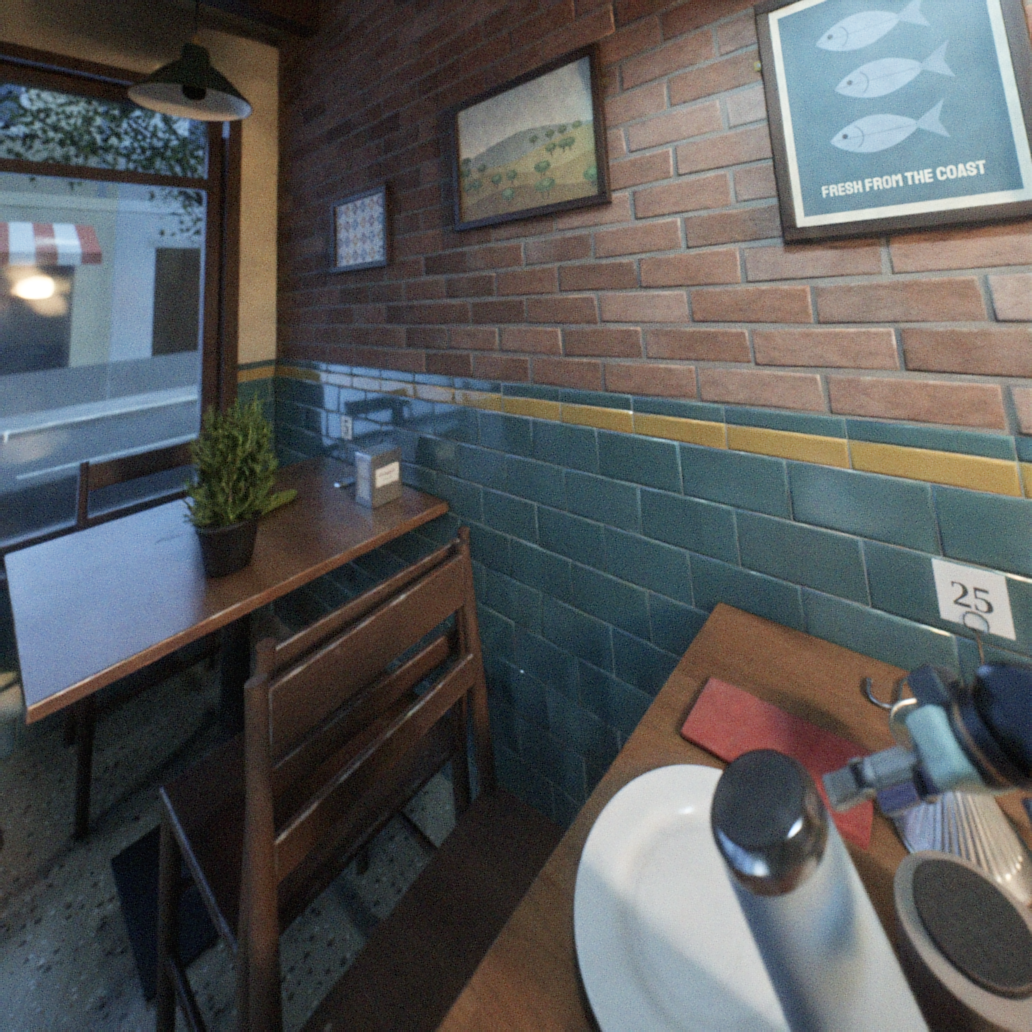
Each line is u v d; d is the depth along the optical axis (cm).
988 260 66.7
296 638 71.3
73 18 181.5
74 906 108.5
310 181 206.5
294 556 111.9
